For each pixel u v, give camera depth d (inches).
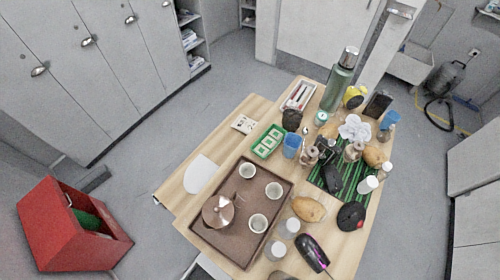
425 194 51.70
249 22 115.02
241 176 27.51
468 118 71.20
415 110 74.19
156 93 70.31
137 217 50.40
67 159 61.93
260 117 50.71
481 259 29.77
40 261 24.49
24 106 35.05
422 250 42.23
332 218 23.53
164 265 43.14
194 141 66.30
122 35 48.48
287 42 78.13
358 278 40.10
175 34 64.02
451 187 49.09
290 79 85.93
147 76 63.10
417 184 53.94
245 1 104.46
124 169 59.74
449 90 70.52
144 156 62.80
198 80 86.66
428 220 46.84
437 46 73.13
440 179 54.34
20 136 47.19
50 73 37.78
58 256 26.09
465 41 64.05
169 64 68.81
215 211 19.79
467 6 56.27
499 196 32.59
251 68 91.33
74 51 39.79
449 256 39.65
